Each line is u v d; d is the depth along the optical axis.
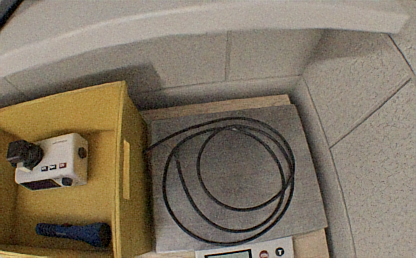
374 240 0.249
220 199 0.349
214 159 0.378
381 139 0.237
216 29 0.114
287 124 0.403
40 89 0.373
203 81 0.439
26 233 0.352
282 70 0.431
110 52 0.330
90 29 0.100
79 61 0.333
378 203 0.246
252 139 0.392
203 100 0.504
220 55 0.375
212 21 0.109
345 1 0.105
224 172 0.368
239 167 0.371
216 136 0.397
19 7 0.123
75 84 0.384
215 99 0.506
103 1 0.109
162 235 0.326
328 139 0.377
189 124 0.409
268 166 0.370
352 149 0.305
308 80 0.426
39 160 0.346
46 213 0.372
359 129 0.283
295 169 0.365
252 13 0.106
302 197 0.344
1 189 0.343
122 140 0.286
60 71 0.343
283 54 0.386
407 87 0.184
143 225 0.331
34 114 0.343
